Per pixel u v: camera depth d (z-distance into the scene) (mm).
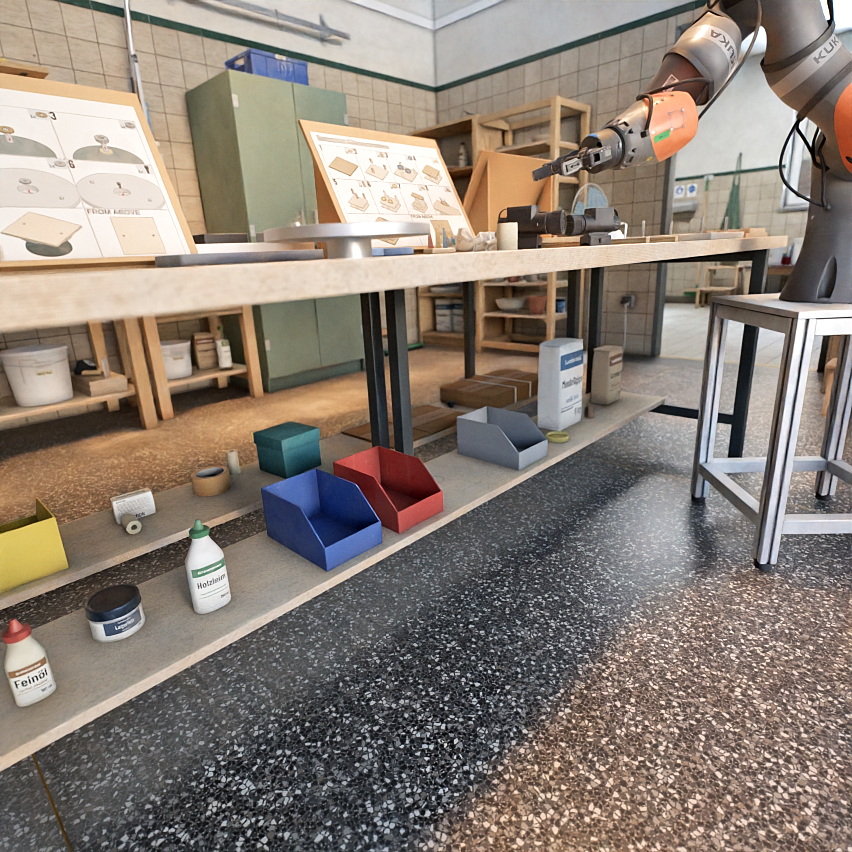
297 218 3362
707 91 1160
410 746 928
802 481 1849
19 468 2355
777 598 1259
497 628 1207
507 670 1085
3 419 2423
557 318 4089
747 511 1415
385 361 4324
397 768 890
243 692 1063
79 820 832
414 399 3147
